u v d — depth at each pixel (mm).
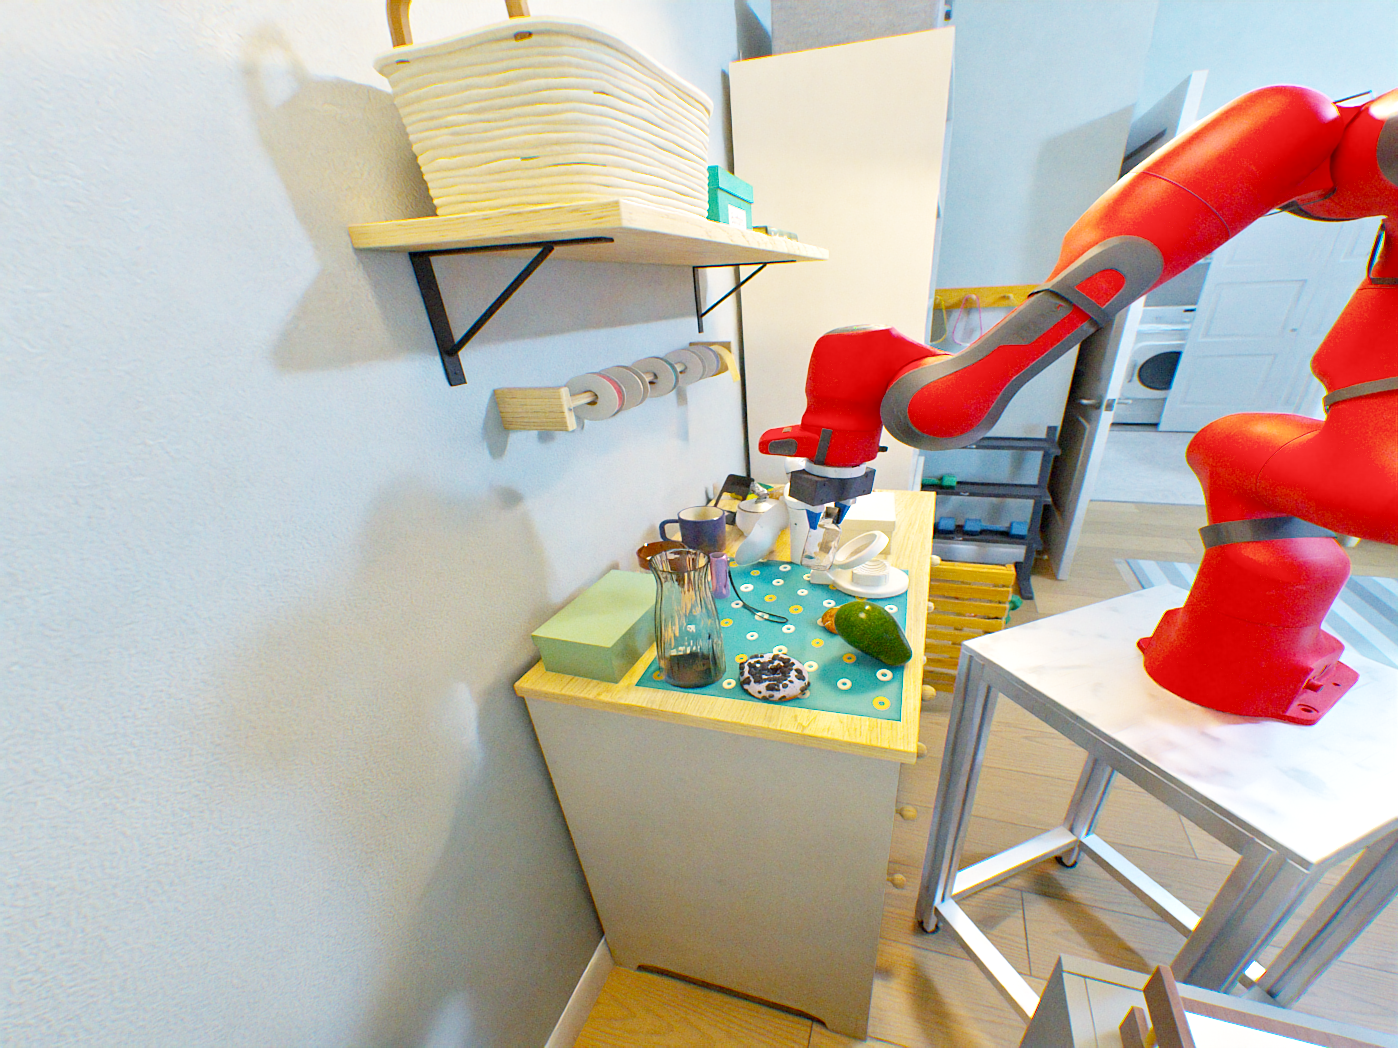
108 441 369
